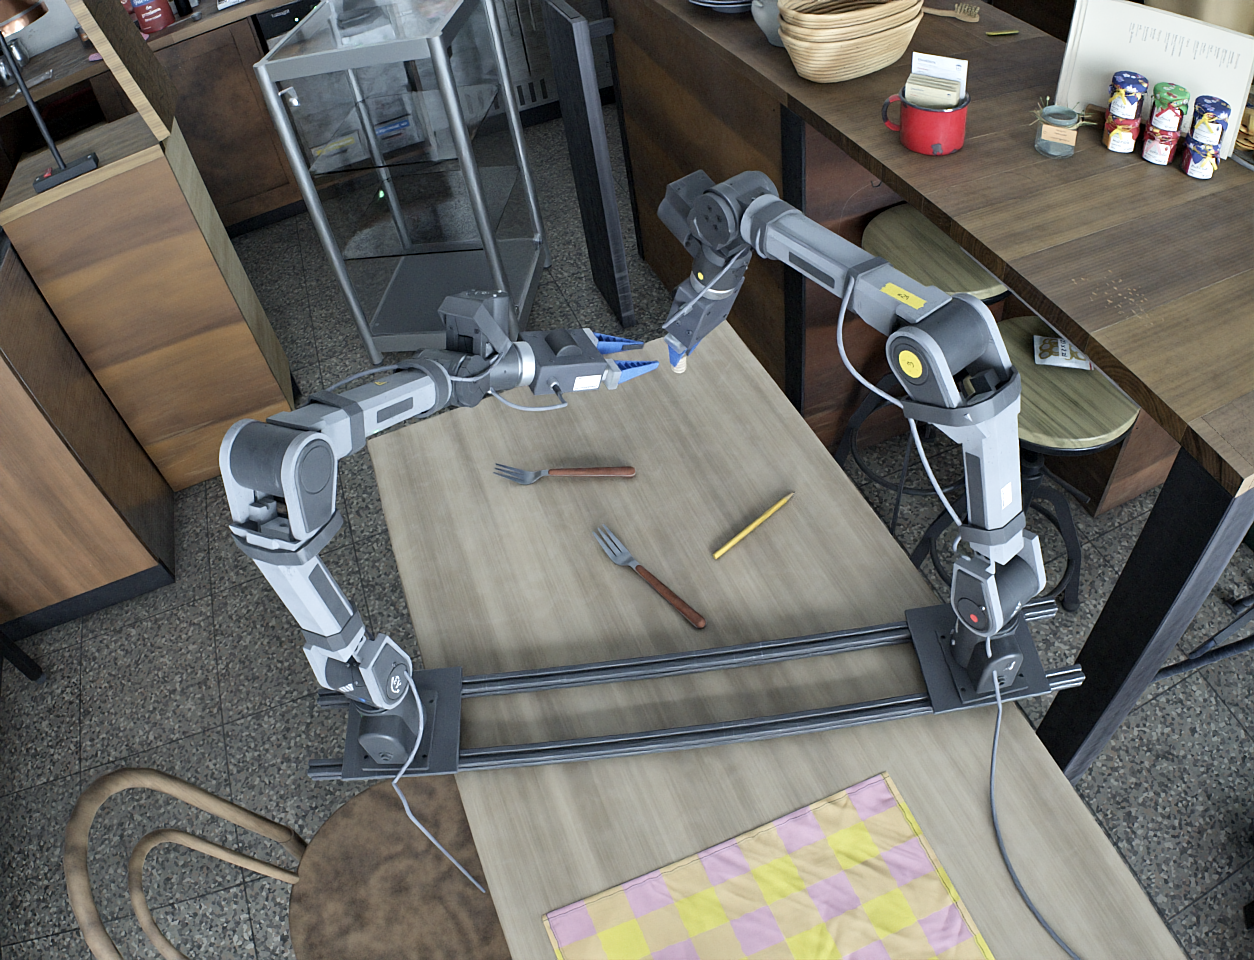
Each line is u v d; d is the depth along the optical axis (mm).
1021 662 886
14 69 1547
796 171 1595
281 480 697
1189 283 1036
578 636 1081
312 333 2865
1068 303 1035
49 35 3009
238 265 2303
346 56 1948
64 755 1861
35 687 2006
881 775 908
